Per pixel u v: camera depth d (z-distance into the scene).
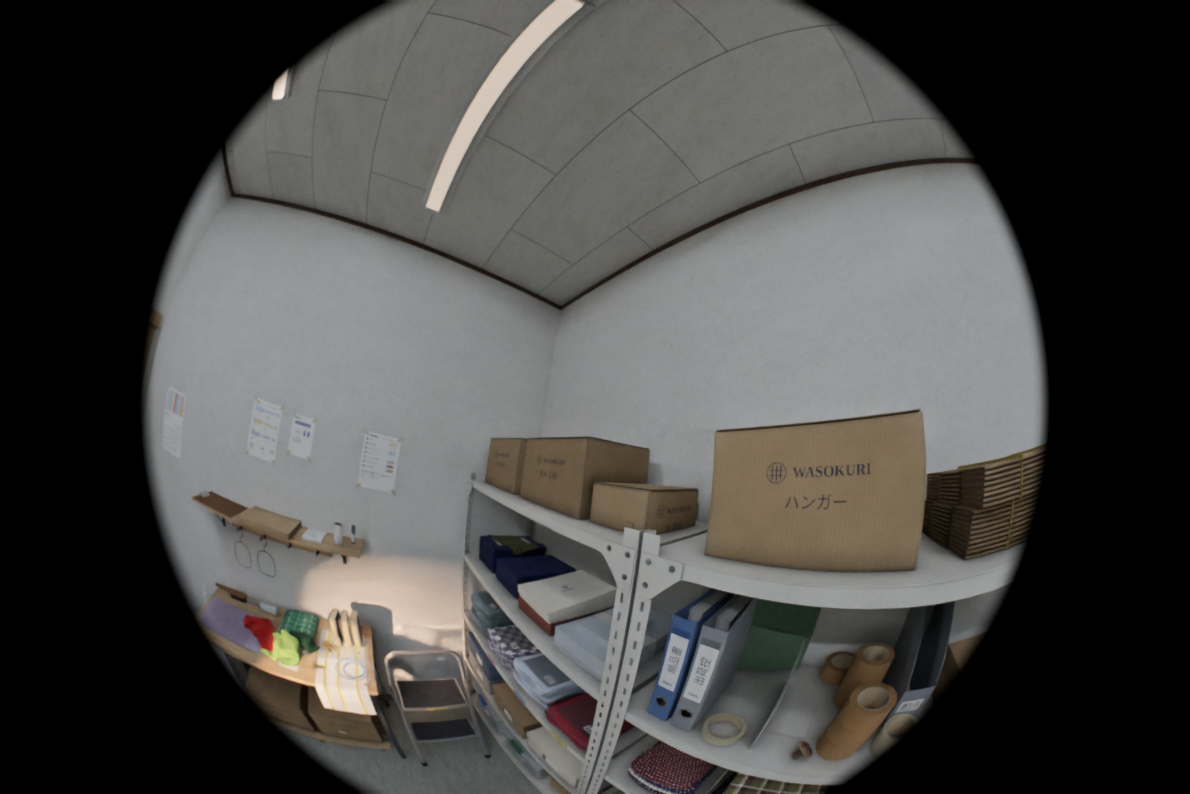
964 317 0.209
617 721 0.330
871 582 0.174
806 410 0.652
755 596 0.288
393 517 1.100
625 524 0.622
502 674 0.721
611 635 0.445
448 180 0.847
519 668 0.694
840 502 0.282
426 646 0.993
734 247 0.951
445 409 1.389
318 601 0.644
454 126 0.590
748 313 0.866
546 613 0.676
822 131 0.384
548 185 0.973
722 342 0.934
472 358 1.528
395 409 1.194
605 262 1.492
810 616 0.411
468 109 0.514
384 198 0.889
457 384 1.452
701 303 1.043
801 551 0.306
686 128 0.617
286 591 0.511
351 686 0.330
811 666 0.339
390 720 0.461
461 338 1.488
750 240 0.891
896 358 0.433
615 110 0.588
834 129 0.342
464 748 0.499
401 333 1.239
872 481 0.248
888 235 0.415
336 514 0.881
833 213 0.588
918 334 0.368
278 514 0.622
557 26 0.215
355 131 0.420
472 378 1.518
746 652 0.450
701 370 0.982
